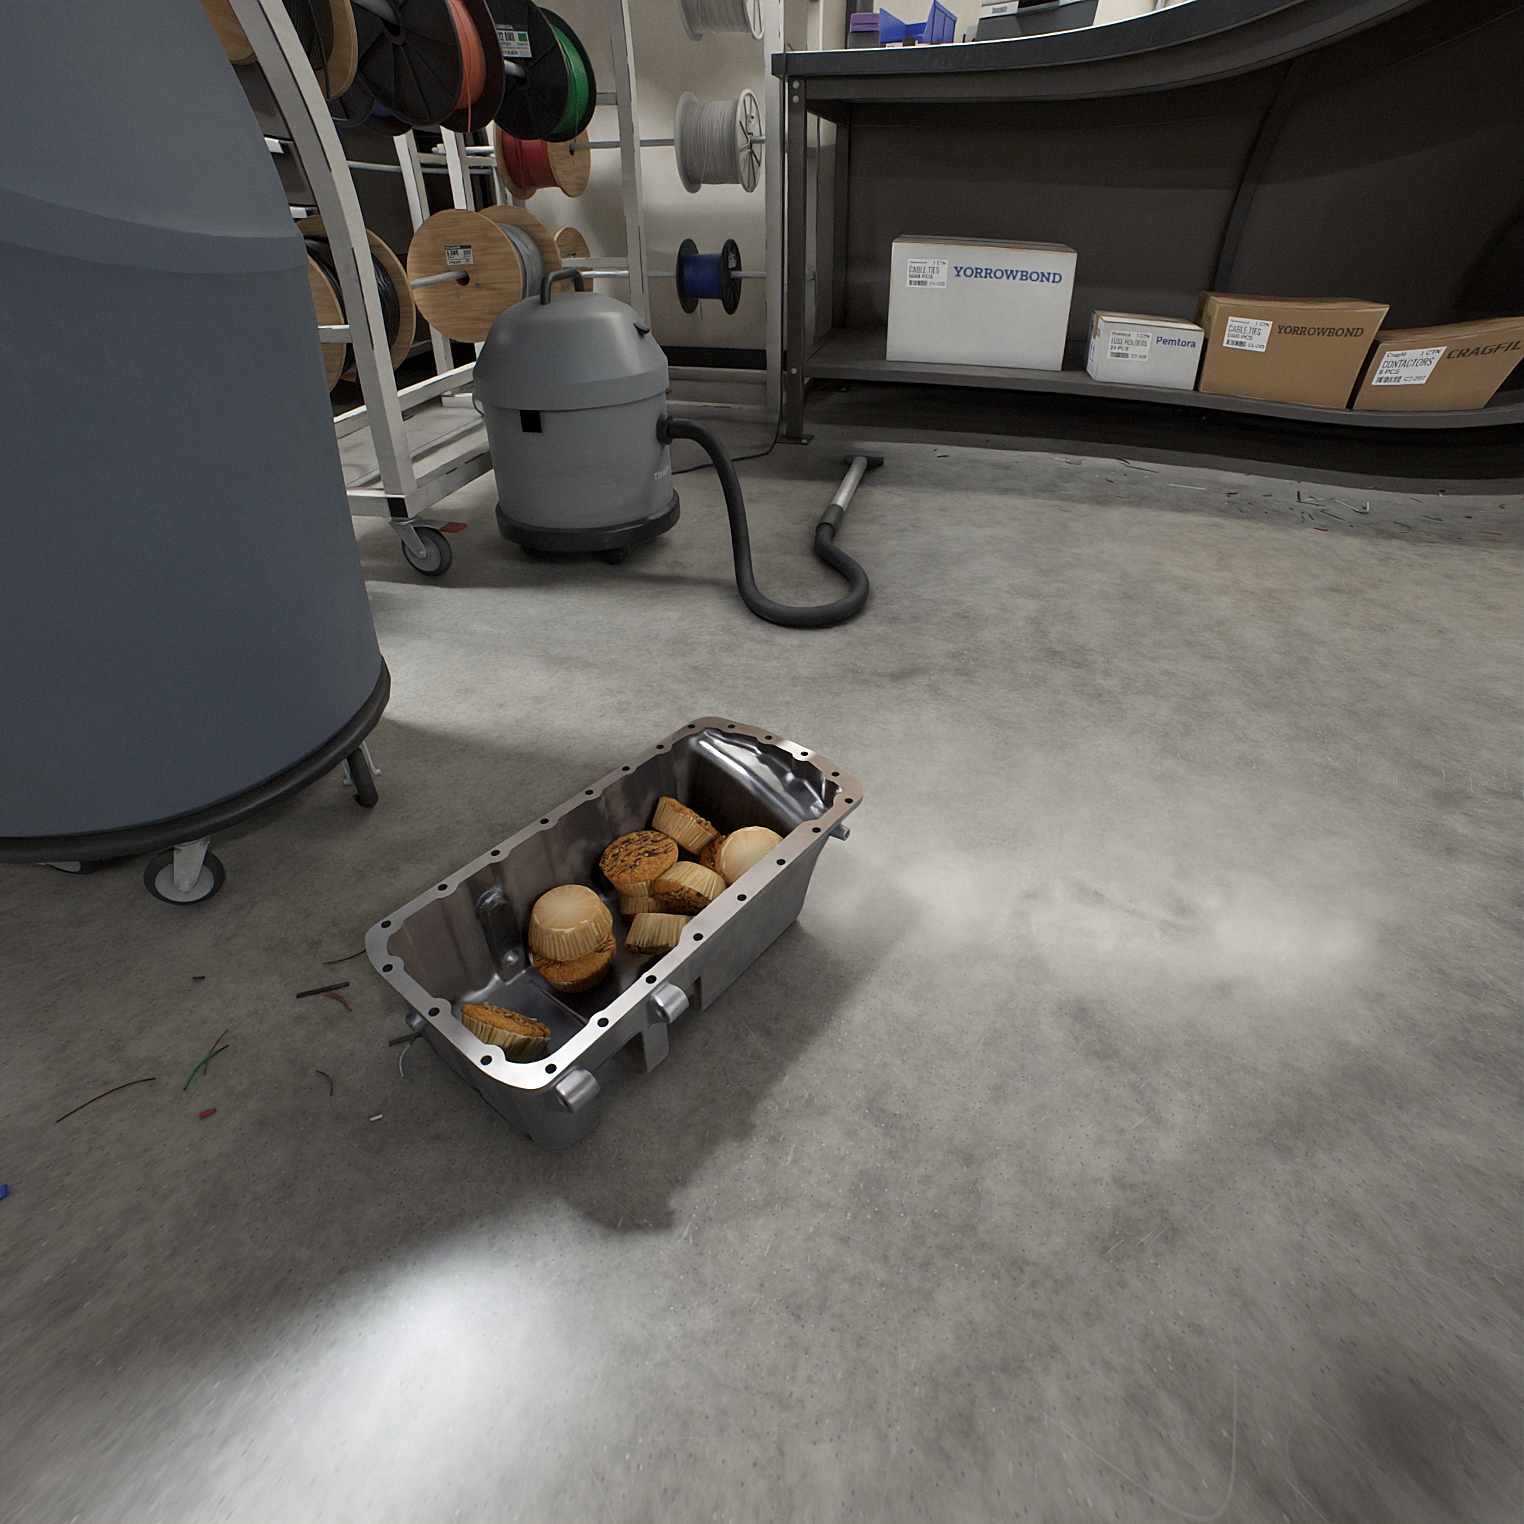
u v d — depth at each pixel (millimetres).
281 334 661
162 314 566
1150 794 982
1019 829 930
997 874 871
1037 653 1267
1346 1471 485
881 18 1995
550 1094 549
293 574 733
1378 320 1784
